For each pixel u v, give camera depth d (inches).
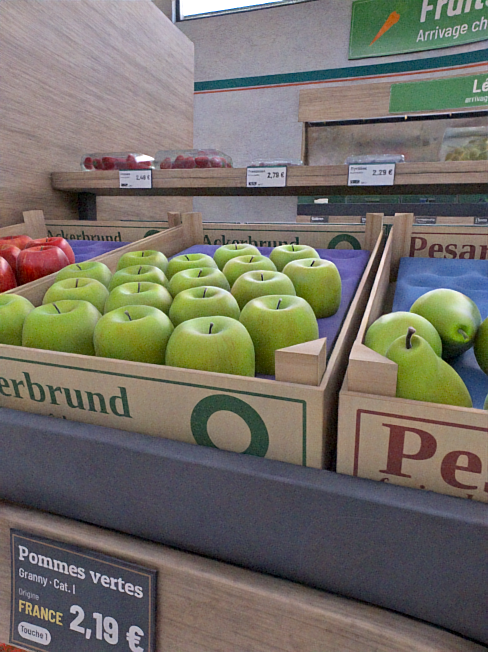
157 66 61.36
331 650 12.87
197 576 14.08
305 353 11.87
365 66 151.64
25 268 25.46
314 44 156.08
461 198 133.43
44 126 43.96
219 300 16.79
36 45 42.54
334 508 12.13
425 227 31.24
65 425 15.27
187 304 16.61
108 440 14.38
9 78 40.06
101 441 14.40
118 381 14.26
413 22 144.58
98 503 15.55
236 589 13.66
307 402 12.16
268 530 13.27
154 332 14.99
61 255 26.48
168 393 13.74
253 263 21.30
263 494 12.82
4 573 17.04
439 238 31.19
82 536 15.60
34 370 15.39
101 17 50.40
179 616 14.56
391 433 11.64
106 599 15.19
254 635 13.69
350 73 153.51
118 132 54.70
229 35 165.40
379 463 12.09
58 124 45.61
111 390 14.51
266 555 13.69
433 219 136.29
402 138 143.61
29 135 42.39
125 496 14.93
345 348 15.73
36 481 16.30
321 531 12.59
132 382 14.07
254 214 172.46
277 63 161.17
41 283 22.83
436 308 16.29
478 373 16.17
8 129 40.24
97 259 27.60
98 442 14.42
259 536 13.49
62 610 15.95
